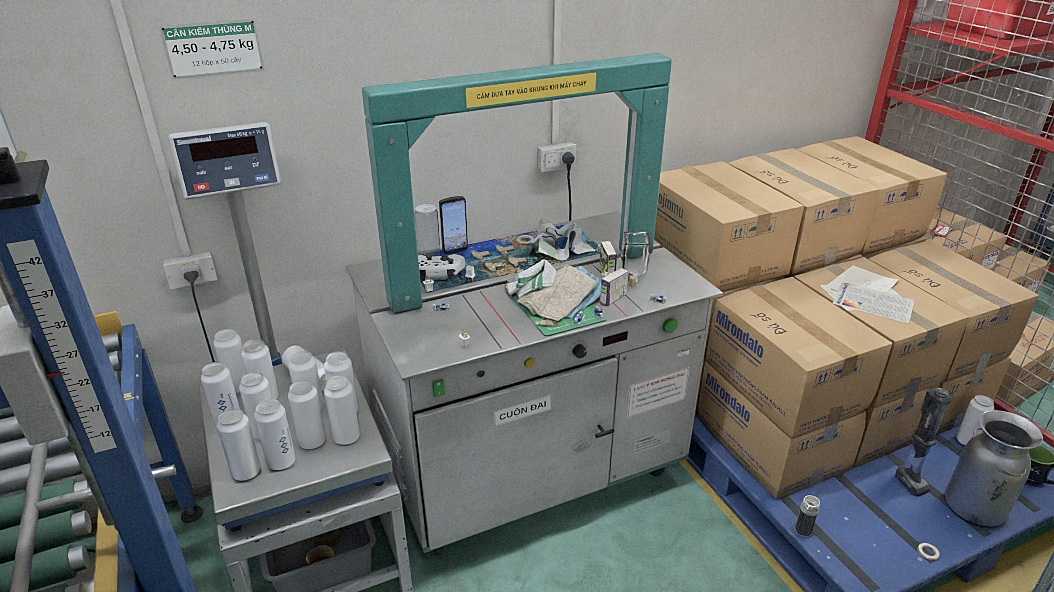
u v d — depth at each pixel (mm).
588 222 2356
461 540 2208
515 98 1743
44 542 1363
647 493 2372
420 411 2461
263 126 1796
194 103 1806
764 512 2149
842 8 2524
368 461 1751
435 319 1873
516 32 2069
